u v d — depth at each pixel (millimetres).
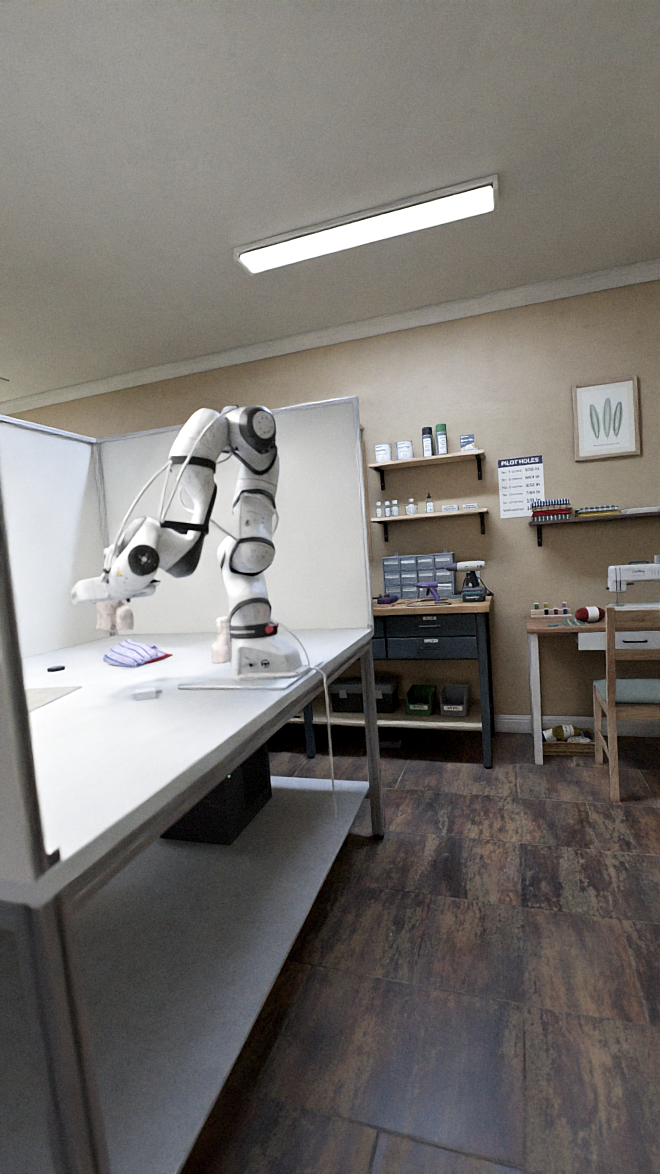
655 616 2249
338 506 2199
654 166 2080
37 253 2373
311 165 1964
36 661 1964
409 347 3342
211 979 1239
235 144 1832
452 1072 1199
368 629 2157
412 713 3130
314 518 2234
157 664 1734
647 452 2974
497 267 2815
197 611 2436
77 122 1679
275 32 1432
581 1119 1072
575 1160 998
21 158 1807
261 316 3204
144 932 1417
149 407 3996
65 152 1800
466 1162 1012
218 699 1242
